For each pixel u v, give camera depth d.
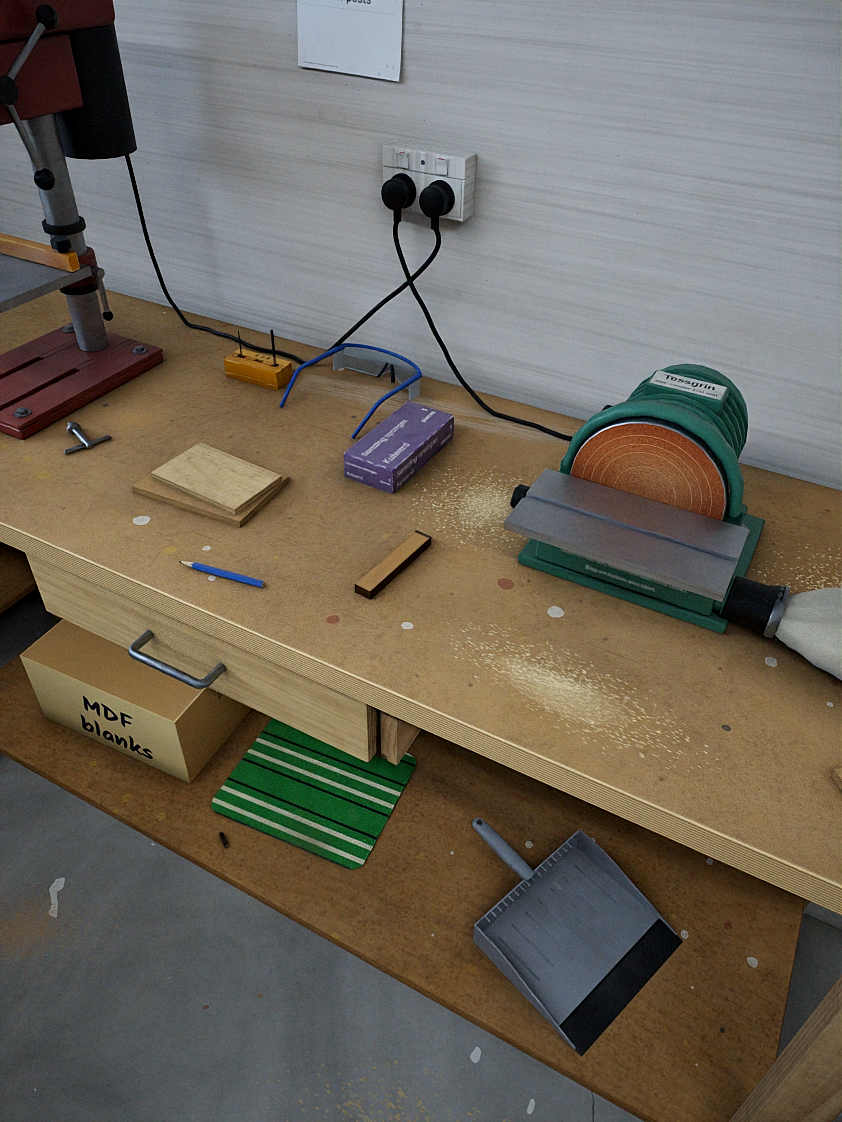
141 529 0.908
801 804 0.656
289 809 1.422
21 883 1.477
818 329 0.931
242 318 1.335
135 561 0.865
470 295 1.116
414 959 1.233
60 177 1.047
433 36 0.952
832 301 0.908
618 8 0.850
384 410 1.125
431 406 1.137
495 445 1.062
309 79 1.053
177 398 1.135
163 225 1.305
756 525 0.920
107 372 1.142
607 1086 1.110
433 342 1.186
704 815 0.646
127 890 1.472
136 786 1.453
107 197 1.328
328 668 0.763
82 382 1.118
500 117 0.967
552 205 0.995
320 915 1.282
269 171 1.157
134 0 1.109
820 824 0.643
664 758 0.687
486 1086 1.247
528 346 1.117
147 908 1.447
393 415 1.045
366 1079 1.250
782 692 0.748
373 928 1.268
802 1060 0.819
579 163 0.954
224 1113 1.211
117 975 1.358
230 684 0.887
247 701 0.890
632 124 0.904
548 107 0.936
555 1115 1.220
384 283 1.170
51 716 1.550
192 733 1.416
